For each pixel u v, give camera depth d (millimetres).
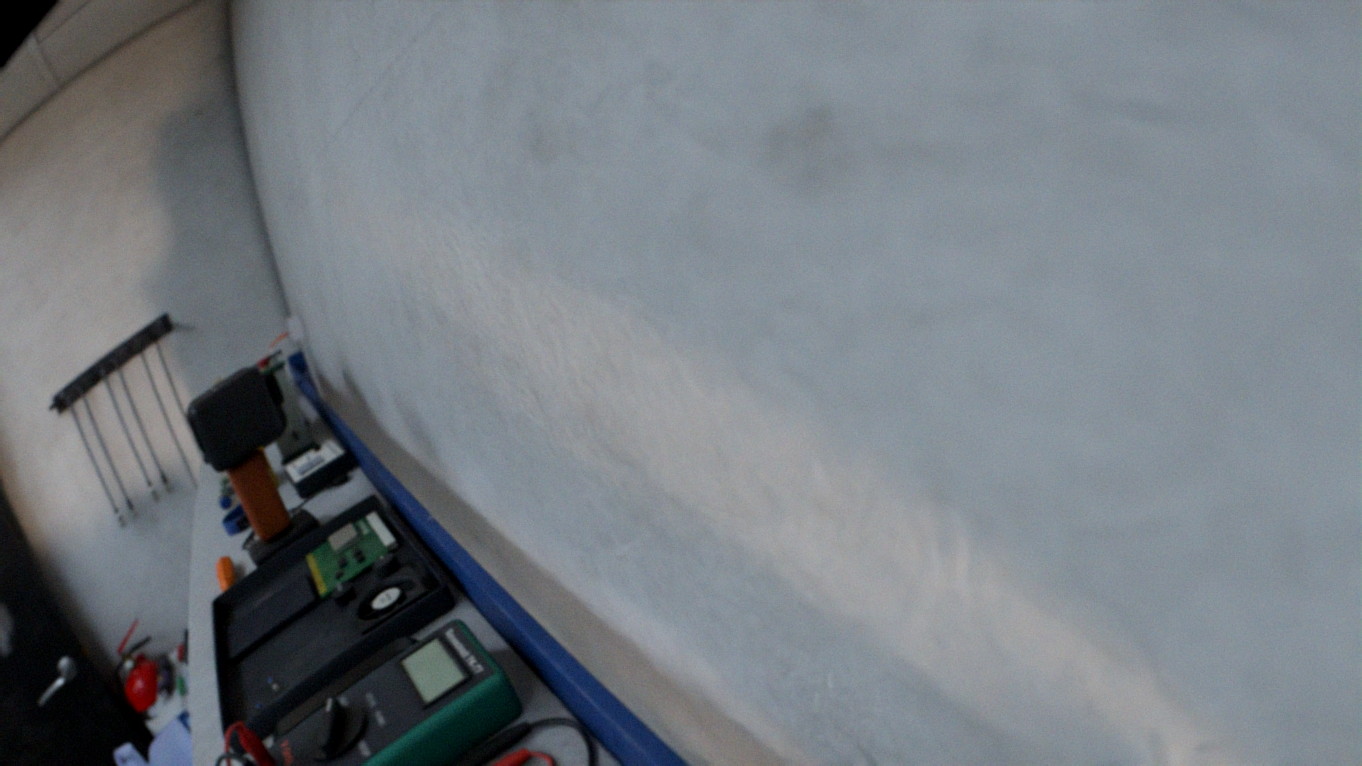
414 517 551
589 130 200
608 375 294
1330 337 98
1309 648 137
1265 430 119
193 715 461
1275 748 158
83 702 1243
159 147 779
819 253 172
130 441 1152
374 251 481
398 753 363
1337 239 86
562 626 604
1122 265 119
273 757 359
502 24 186
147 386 1147
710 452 270
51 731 1179
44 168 483
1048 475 166
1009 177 122
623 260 235
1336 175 78
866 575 243
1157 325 122
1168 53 82
